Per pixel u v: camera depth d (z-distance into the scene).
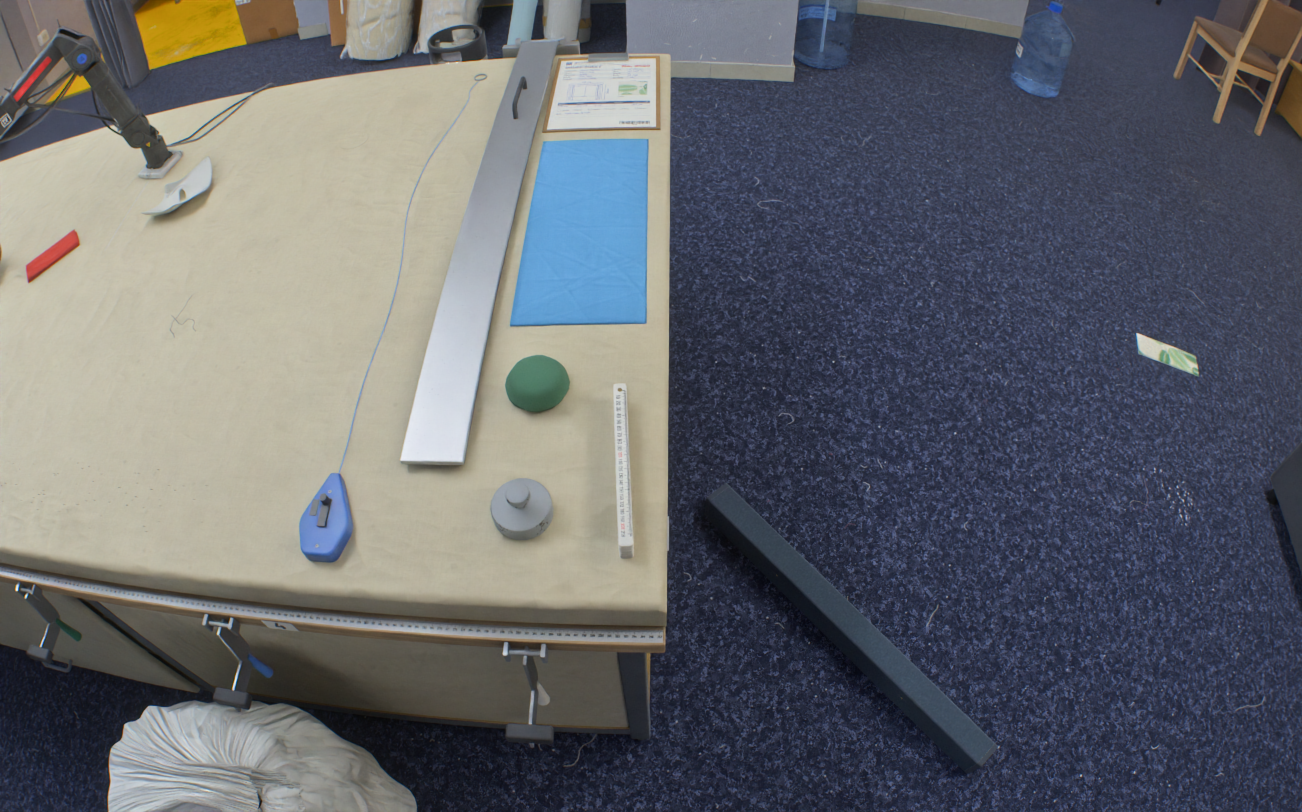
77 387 1.069
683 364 2.160
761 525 1.774
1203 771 1.443
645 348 1.097
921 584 1.780
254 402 1.044
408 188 1.325
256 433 1.012
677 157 2.726
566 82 1.525
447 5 3.046
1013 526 1.865
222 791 0.873
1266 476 1.940
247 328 1.131
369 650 1.140
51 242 1.320
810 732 1.582
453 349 1.070
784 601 1.762
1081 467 1.967
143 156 1.485
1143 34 3.927
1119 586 1.755
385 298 1.161
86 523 0.918
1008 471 1.961
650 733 1.585
